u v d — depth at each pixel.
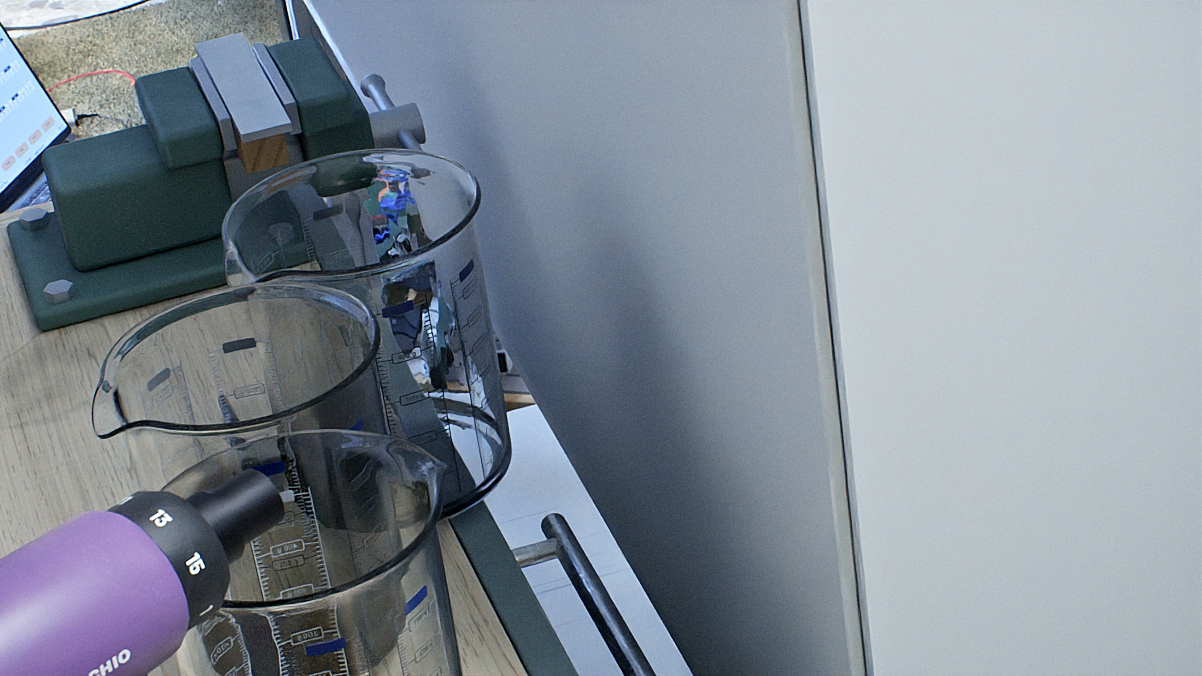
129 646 0.899
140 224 1.468
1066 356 1.028
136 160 1.464
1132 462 1.059
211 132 1.443
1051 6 0.959
